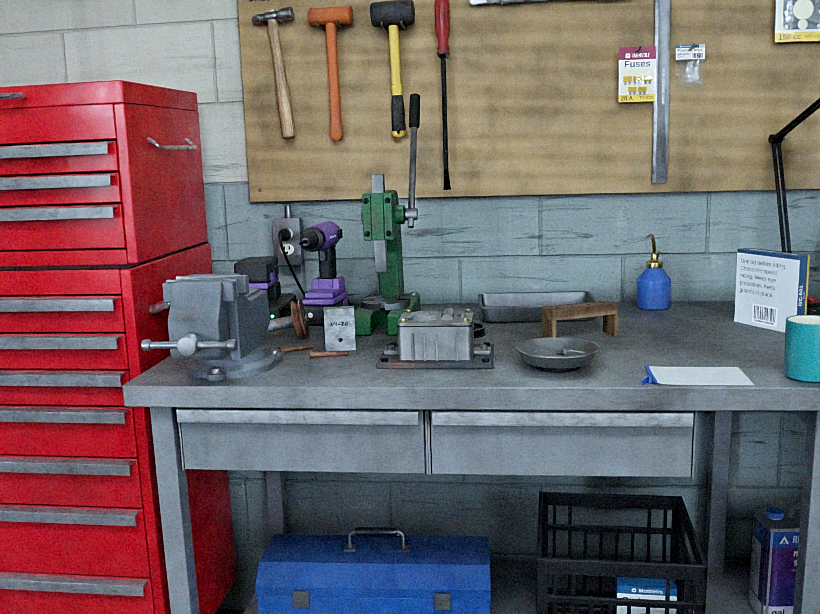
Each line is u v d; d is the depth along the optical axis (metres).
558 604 1.944
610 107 1.932
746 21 1.859
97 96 1.619
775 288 1.653
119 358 1.665
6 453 1.740
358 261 2.094
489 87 1.957
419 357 1.488
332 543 1.834
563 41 1.916
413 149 1.818
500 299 1.973
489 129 1.975
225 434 1.451
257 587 1.723
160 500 1.496
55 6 2.064
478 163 1.994
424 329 1.477
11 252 1.705
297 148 2.040
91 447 1.712
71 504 1.744
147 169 1.722
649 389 1.309
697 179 1.938
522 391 1.335
